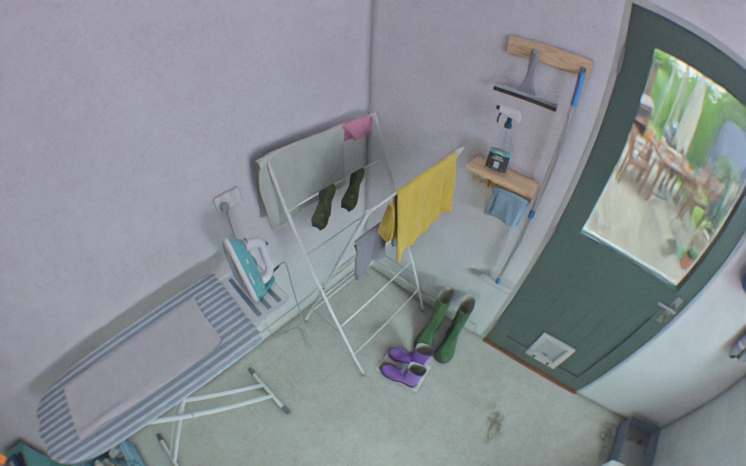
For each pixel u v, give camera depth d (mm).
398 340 1753
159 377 651
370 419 1339
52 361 544
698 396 639
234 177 1075
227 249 807
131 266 828
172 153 822
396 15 1119
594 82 739
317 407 1377
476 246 1460
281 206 1169
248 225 1240
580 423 1174
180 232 968
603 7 579
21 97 310
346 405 1400
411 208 984
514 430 1232
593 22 633
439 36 1052
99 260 706
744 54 233
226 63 827
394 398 1444
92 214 644
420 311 1932
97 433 416
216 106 878
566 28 712
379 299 2003
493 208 1218
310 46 1051
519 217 1161
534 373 1516
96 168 612
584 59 715
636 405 1015
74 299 636
